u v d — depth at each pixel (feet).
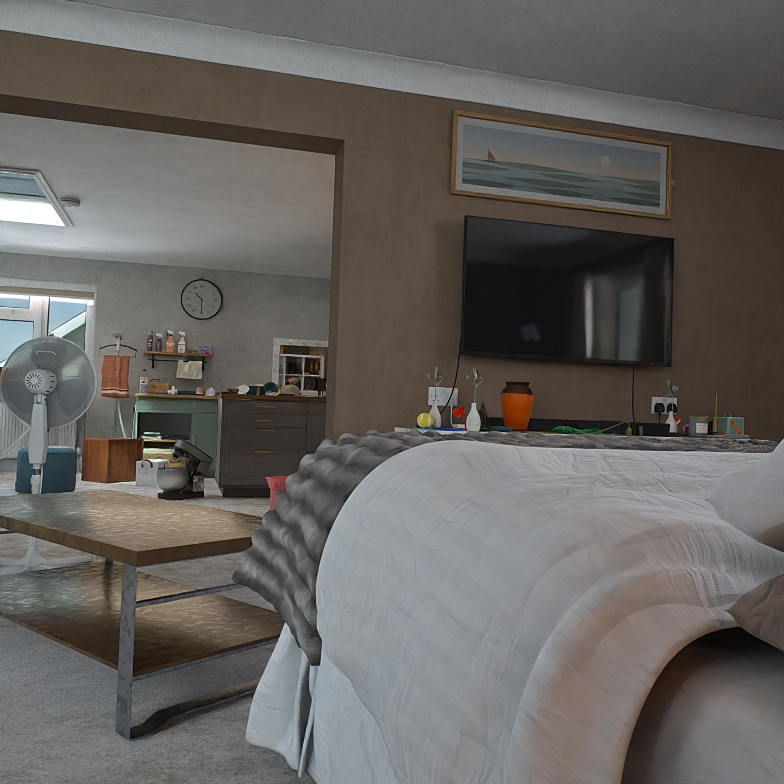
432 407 10.862
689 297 12.928
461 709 1.978
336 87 11.323
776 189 13.464
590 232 11.997
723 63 11.116
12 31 10.131
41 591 8.118
